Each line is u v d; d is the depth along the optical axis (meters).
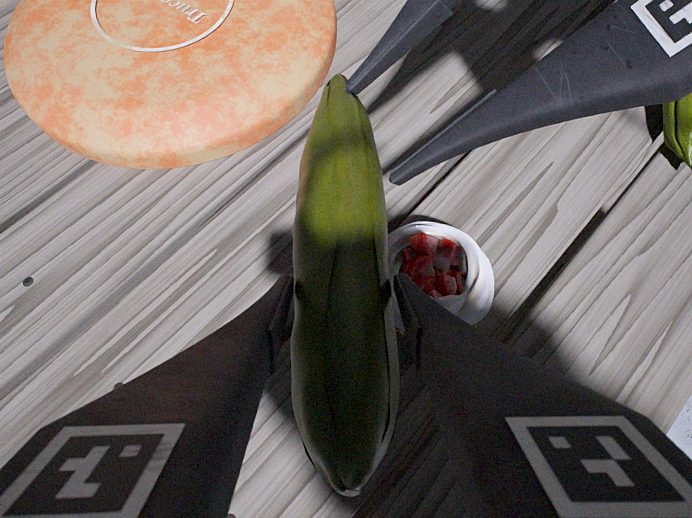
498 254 0.279
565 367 0.251
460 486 0.072
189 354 0.092
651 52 0.118
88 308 0.273
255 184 0.305
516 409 0.071
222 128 0.298
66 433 0.067
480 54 0.346
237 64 0.306
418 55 0.347
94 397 0.252
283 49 0.313
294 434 0.241
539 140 0.312
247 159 0.313
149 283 0.278
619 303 0.265
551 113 0.136
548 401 0.073
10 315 0.272
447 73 0.339
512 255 0.279
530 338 0.258
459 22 0.360
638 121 0.316
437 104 0.328
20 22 0.331
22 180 0.311
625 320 0.261
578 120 0.318
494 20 0.360
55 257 0.287
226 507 0.068
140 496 0.056
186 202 0.301
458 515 0.224
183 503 0.056
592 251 0.278
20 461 0.063
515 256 0.278
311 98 0.333
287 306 0.135
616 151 0.307
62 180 0.313
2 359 0.262
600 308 0.264
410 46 0.175
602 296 0.267
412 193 0.299
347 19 0.365
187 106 0.295
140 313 0.270
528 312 0.270
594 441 0.064
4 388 0.260
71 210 0.300
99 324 0.268
